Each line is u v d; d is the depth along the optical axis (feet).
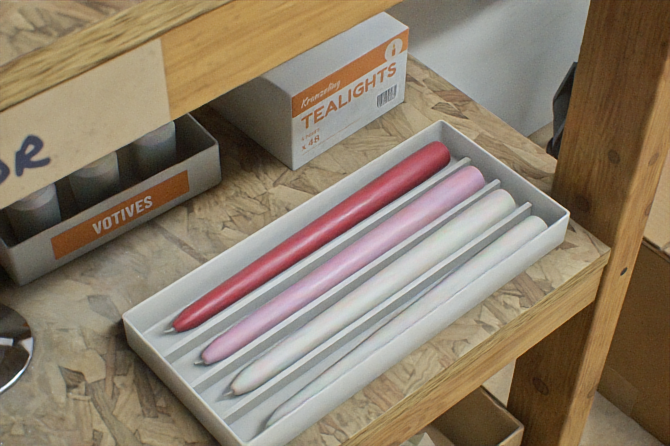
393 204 2.734
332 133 2.900
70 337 2.521
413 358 2.491
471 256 2.682
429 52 4.141
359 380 2.398
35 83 1.261
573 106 2.574
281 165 2.890
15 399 2.411
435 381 2.477
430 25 4.047
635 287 3.642
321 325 2.465
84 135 1.364
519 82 4.698
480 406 3.503
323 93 2.775
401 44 2.895
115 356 2.488
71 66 1.281
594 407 4.045
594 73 2.469
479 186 2.763
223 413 2.334
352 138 2.960
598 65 2.448
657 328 3.657
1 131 1.276
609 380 3.999
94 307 2.578
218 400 2.406
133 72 1.357
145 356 2.444
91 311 2.571
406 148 2.827
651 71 2.335
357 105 2.909
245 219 2.764
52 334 2.526
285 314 2.507
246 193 2.823
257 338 2.463
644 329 3.711
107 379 2.447
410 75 3.131
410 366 2.477
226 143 2.943
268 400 2.407
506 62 4.538
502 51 4.469
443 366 2.477
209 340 2.511
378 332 2.459
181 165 2.711
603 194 2.638
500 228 2.693
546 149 4.453
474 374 2.620
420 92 3.084
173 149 2.791
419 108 3.040
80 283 2.625
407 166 2.776
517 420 3.389
